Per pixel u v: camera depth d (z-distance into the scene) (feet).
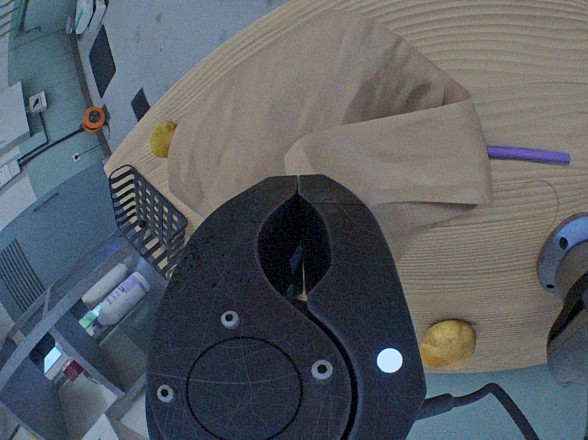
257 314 0.170
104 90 5.701
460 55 0.401
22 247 3.798
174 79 4.324
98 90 5.879
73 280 5.196
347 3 0.452
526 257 0.552
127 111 5.679
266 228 0.266
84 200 5.814
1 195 3.519
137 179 1.406
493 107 0.426
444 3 0.334
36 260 4.188
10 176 3.721
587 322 0.201
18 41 2.292
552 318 0.550
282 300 0.179
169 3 3.208
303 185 0.342
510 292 0.641
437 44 0.416
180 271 0.207
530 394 0.598
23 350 0.808
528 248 0.536
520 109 0.379
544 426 0.331
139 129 1.132
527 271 0.567
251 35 0.616
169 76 4.333
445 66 0.440
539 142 0.384
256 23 0.585
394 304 0.165
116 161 1.471
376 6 0.426
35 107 4.190
